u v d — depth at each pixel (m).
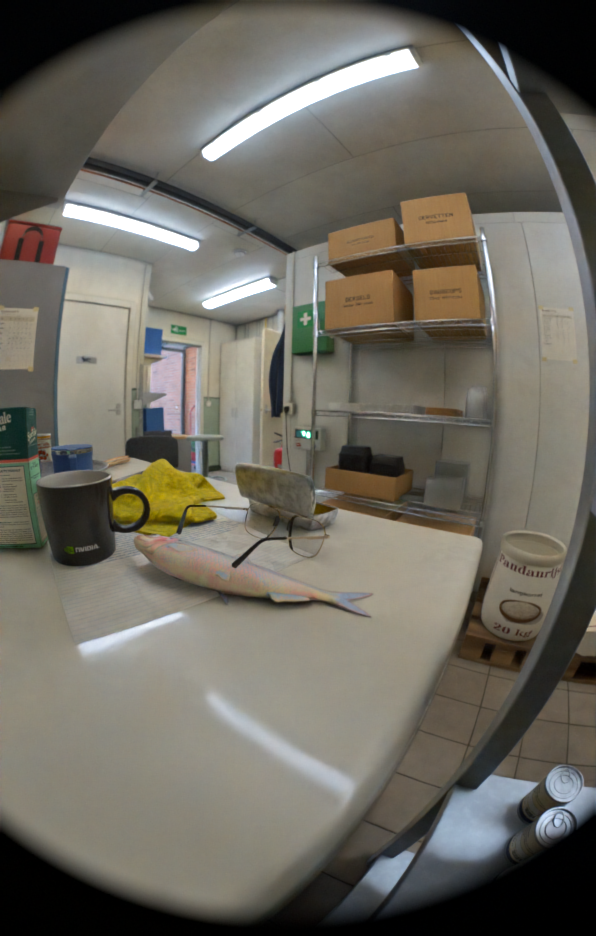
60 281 1.134
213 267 2.902
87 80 0.187
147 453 2.596
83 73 0.165
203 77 0.631
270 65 0.593
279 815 0.076
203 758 0.106
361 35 0.382
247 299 3.967
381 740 0.118
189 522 0.432
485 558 1.576
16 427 0.276
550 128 0.095
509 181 1.088
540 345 1.261
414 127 0.907
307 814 0.077
